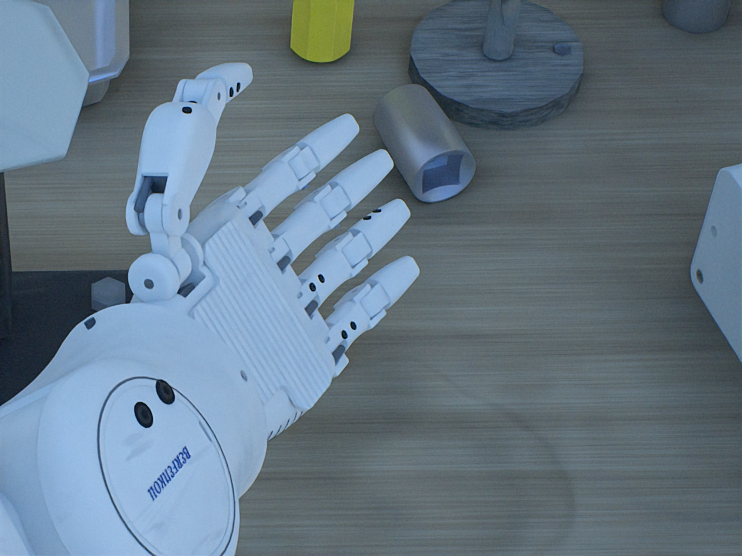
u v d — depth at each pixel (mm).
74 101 693
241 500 790
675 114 927
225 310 702
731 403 819
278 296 731
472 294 858
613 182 900
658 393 823
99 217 888
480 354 837
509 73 928
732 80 942
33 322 833
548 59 934
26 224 886
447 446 806
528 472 798
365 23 969
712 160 908
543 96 918
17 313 837
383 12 974
